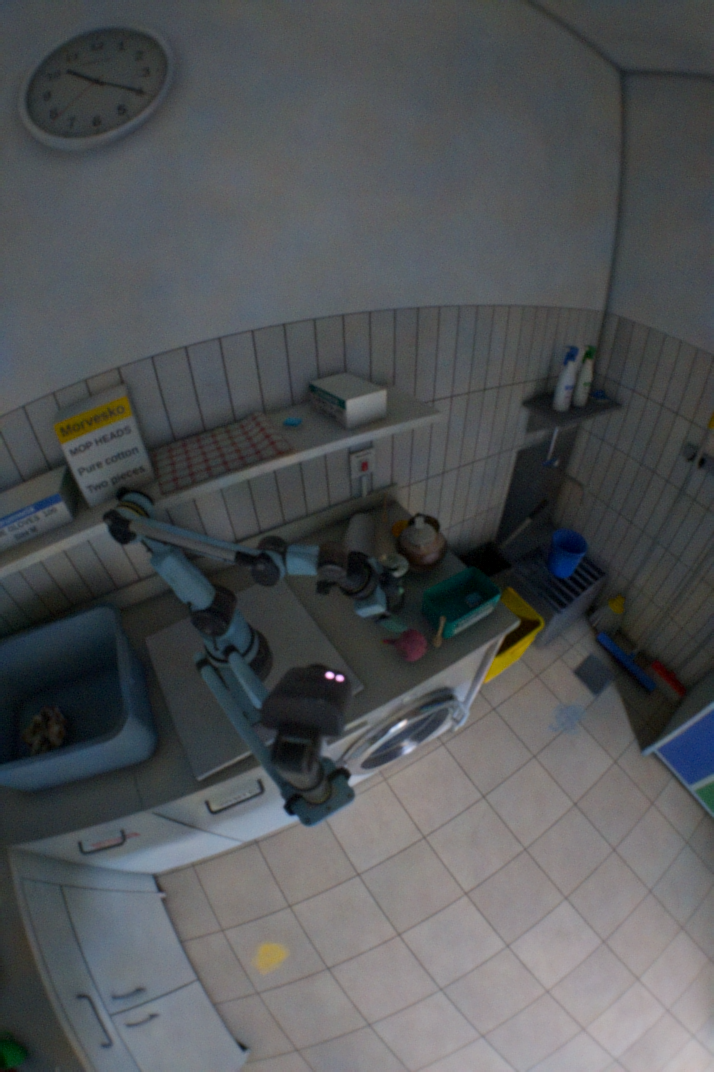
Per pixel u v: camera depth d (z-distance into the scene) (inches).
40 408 24.00
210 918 36.71
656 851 38.69
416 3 12.30
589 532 74.99
